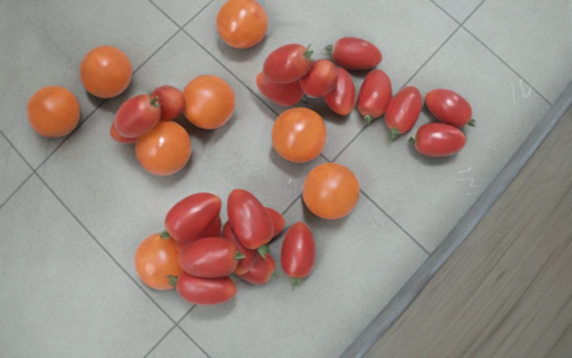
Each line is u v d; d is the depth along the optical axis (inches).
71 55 29.63
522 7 30.54
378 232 27.58
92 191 27.94
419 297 23.52
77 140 28.54
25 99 29.05
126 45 29.76
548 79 29.53
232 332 26.45
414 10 30.35
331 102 27.40
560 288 12.19
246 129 28.72
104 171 28.17
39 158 28.31
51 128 26.23
